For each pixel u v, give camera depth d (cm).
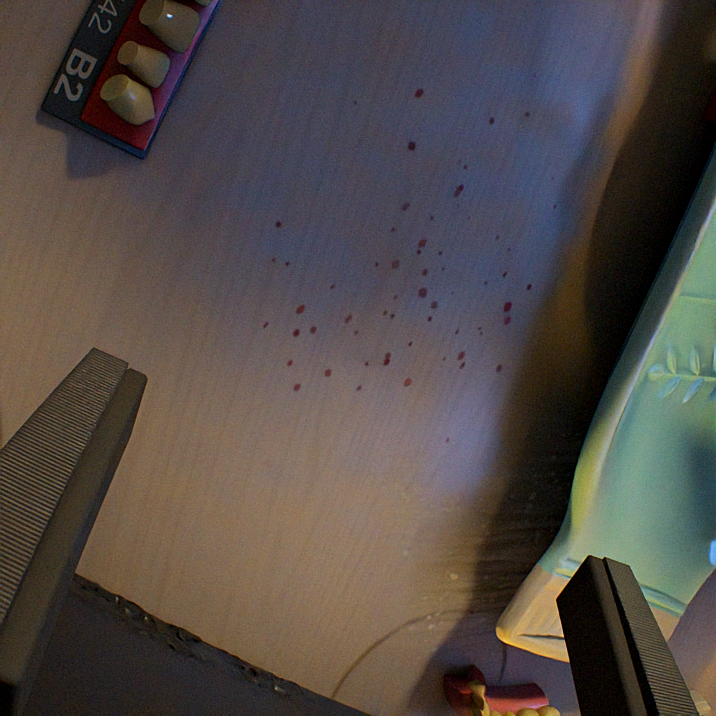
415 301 18.4
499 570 22.8
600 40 18.4
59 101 13.3
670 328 20.9
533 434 21.6
